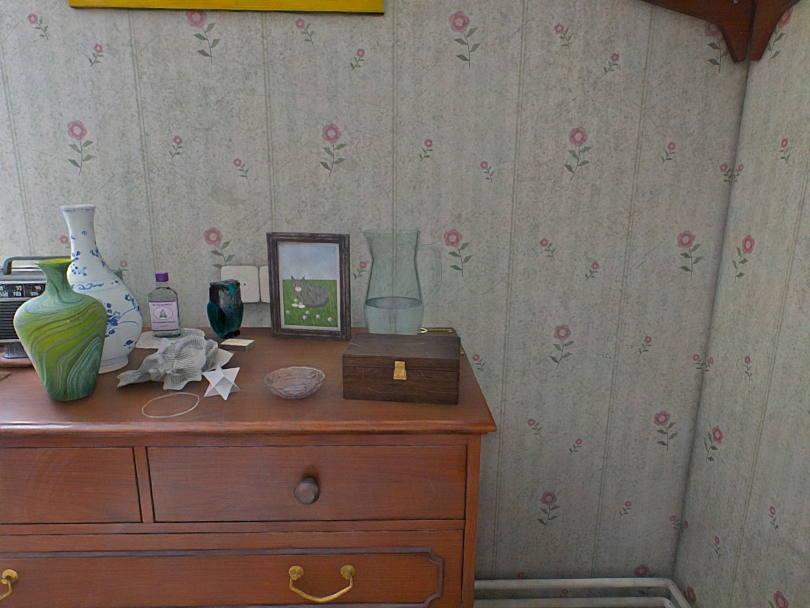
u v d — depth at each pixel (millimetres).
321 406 773
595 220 1211
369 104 1138
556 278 1240
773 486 1069
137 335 908
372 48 1112
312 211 1187
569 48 1123
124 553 776
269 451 748
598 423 1332
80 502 758
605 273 1241
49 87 1111
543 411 1319
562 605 1419
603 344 1282
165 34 1094
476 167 1175
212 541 780
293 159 1160
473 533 790
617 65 1134
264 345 1045
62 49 1095
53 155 1143
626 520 1400
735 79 1148
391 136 1155
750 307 1138
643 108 1157
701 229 1223
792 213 1020
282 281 1075
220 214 1183
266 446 748
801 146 998
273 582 799
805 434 987
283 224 1192
